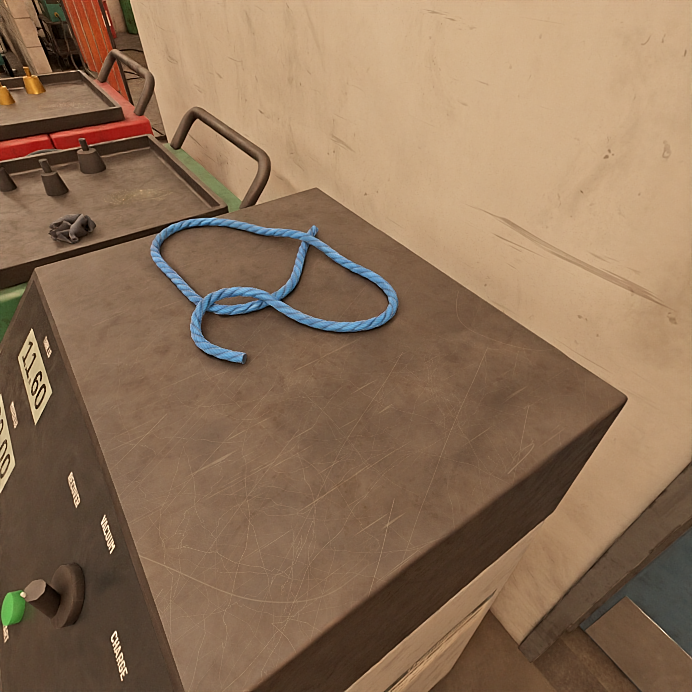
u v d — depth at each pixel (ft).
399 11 2.283
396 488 1.075
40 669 1.127
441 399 1.269
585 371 1.345
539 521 1.644
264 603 0.900
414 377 1.330
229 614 0.887
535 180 2.019
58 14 16.131
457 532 1.019
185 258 1.789
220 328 1.489
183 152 3.755
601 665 3.765
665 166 1.599
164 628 0.872
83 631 1.040
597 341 2.080
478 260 2.486
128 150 3.692
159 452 1.149
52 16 16.174
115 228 2.828
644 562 2.930
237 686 0.808
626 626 3.435
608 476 2.341
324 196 2.174
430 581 1.153
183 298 1.605
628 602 3.316
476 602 1.939
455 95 2.195
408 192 2.743
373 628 1.081
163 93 5.962
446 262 2.706
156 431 1.196
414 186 2.678
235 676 0.818
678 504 2.053
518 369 1.352
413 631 1.469
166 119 6.316
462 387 1.301
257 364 1.370
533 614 3.470
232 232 1.933
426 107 2.372
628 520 2.350
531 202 2.078
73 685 1.023
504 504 1.135
